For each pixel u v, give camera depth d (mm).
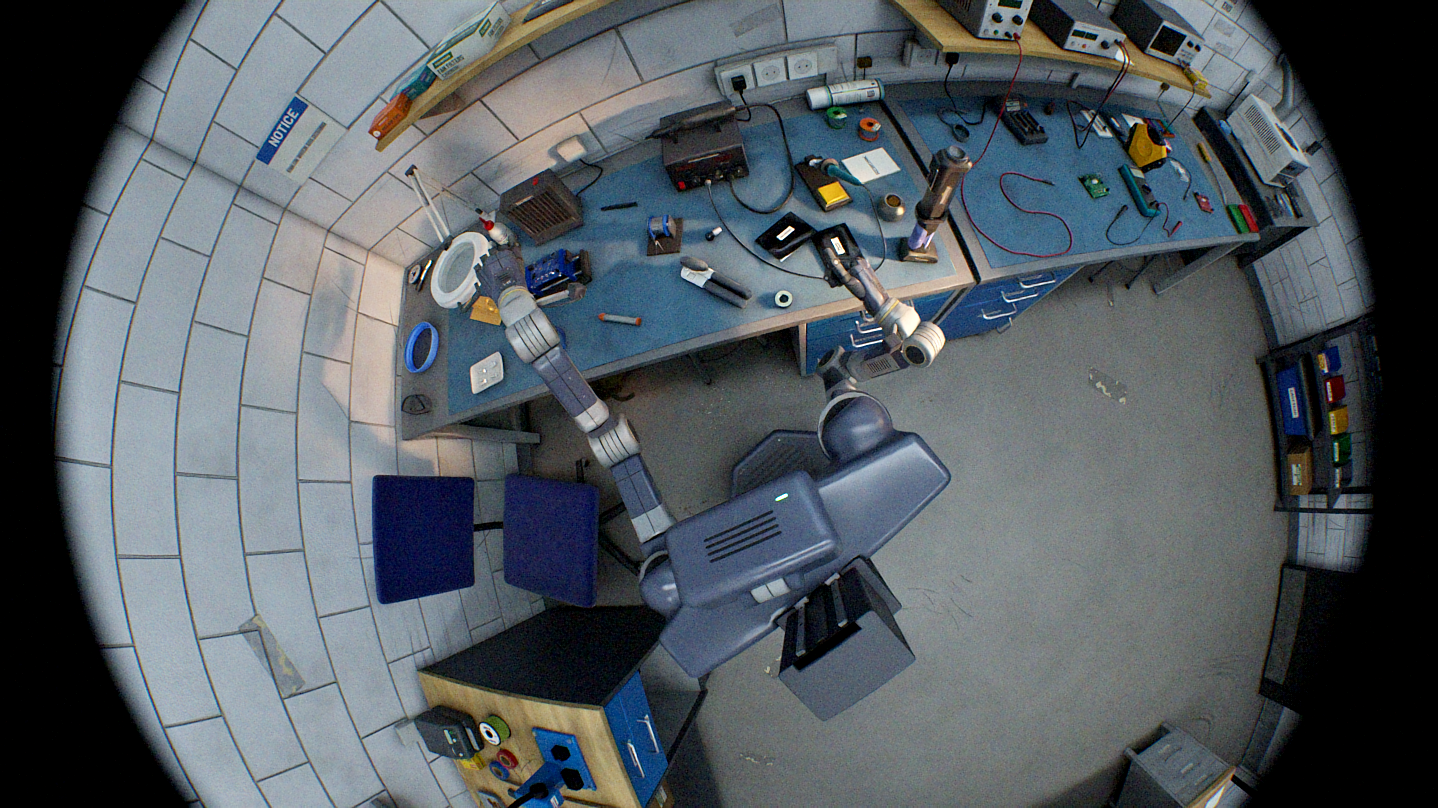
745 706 1439
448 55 438
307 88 379
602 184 1018
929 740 1209
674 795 1236
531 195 846
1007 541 1304
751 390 1649
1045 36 442
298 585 579
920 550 1394
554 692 791
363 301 1008
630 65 742
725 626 541
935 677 1274
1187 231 570
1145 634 973
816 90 844
